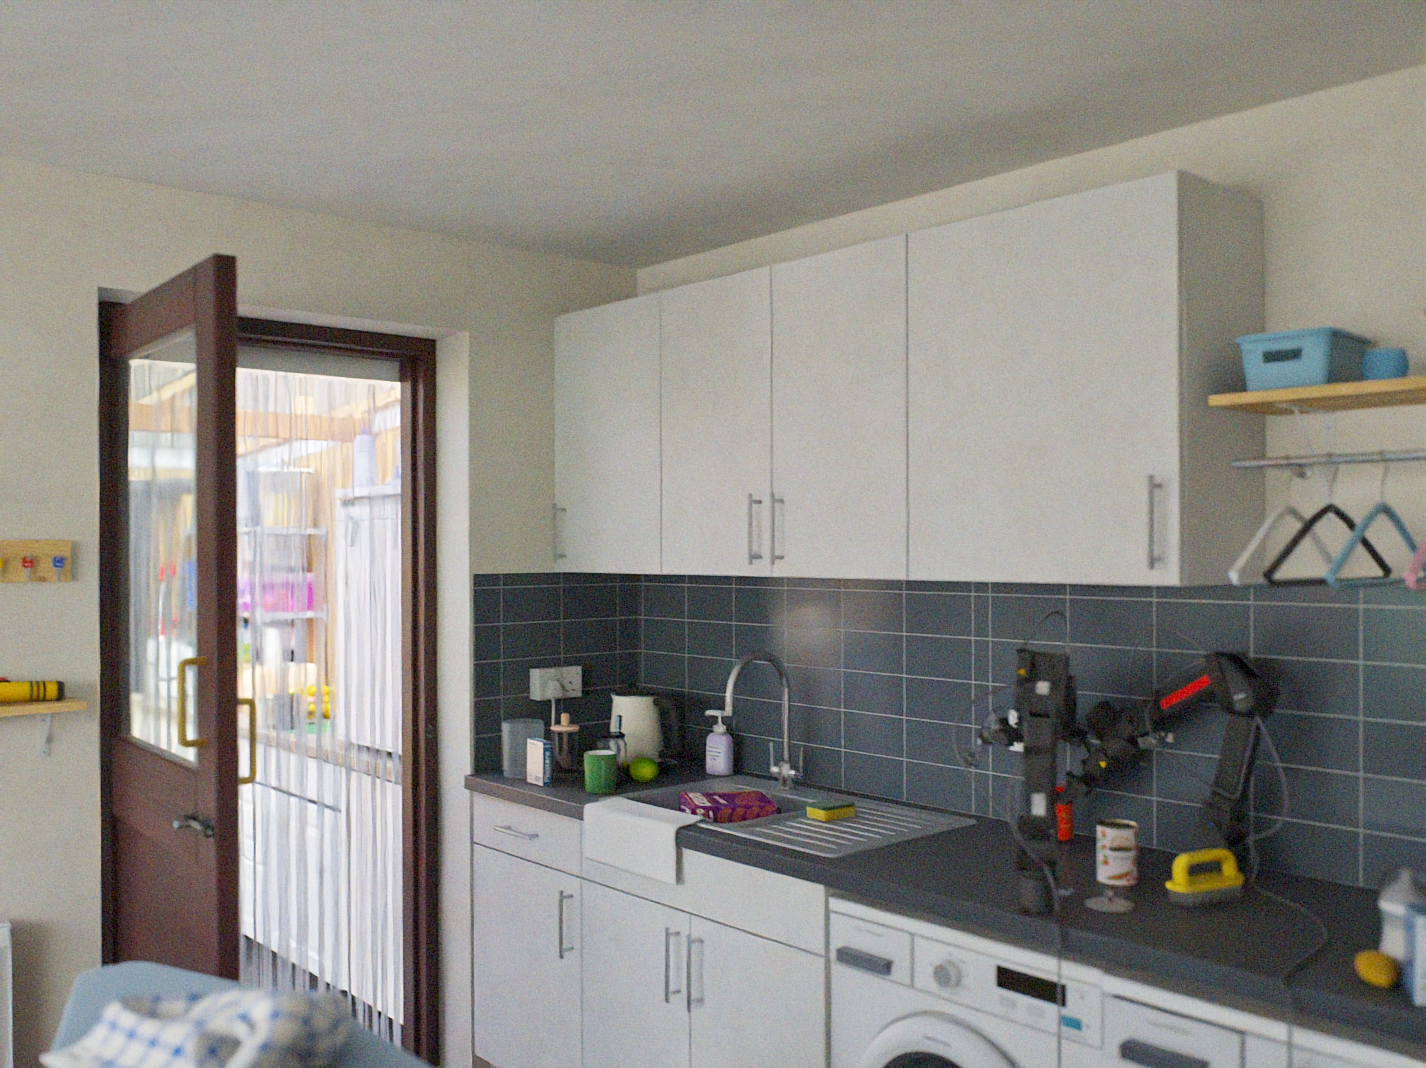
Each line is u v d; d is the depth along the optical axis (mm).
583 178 2997
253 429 3487
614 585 3917
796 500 3000
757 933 2721
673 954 2930
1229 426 2407
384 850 3744
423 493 3690
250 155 2804
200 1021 1600
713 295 3216
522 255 3706
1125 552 2362
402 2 2018
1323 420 2418
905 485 2753
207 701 2427
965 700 3041
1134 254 2346
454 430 3642
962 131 2663
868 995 2501
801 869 2586
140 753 2797
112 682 3000
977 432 2611
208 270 2417
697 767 3684
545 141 2720
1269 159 2496
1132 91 2426
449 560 3665
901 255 2760
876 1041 2431
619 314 3506
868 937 2492
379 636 4140
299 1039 1527
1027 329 2520
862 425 2845
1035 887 2197
